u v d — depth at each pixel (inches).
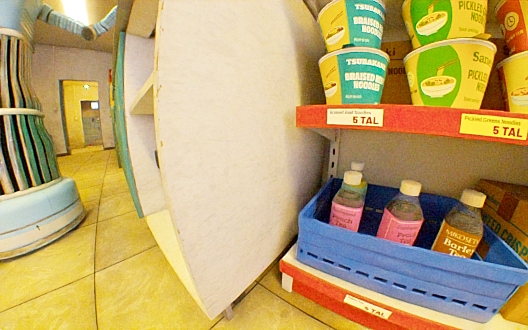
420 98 7.34
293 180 15.31
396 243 7.29
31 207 10.88
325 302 11.11
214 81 6.78
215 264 8.18
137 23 12.60
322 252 10.53
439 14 4.79
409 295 6.74
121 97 15.84
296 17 12.01
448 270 5.35
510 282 3.05
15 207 9.04
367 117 7.94
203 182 7.13
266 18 8.82
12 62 8.19
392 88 11.14
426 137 13.46
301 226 11.21
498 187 7.08
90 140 212.29
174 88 5.33
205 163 7.11
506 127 3.55
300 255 11.87
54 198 14.33
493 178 9.12
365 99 8.98
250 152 9.63
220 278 8.60
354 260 9.05
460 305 4.70
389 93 11.40
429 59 5.92
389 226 9.19
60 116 91.05
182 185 6.24
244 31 7.58
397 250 7.13
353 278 9.19
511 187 6.64
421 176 14.35
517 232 4.51
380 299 7.67
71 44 80.85
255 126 9.68
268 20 9.01
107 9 63.31
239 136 8.69
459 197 11.66
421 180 14.39
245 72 8.27
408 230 8.20
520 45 3.12
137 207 19.26
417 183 8.42
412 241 8.31
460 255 5.89
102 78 116.57
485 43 3.69
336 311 10.48
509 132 3.48
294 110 13.63
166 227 17.75
